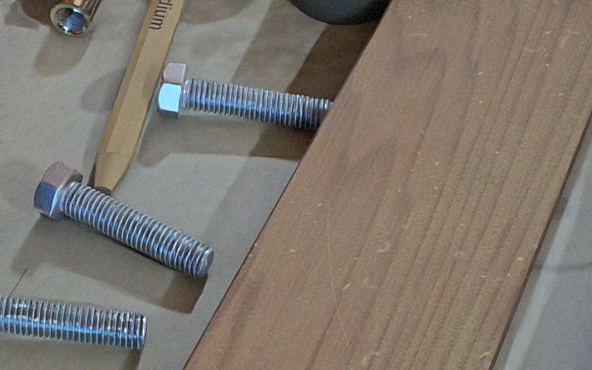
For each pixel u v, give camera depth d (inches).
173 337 19.85
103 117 22.44
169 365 19.55
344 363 18.80
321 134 21.40
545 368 19.80
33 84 22.83
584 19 23.29
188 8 24.13
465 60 22.55
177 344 19.78
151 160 21.92
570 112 21.93
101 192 21.17
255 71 23.25
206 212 21.31
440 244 20.16
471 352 19.00
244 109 22.14
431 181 20.90
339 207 20.50
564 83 22.33
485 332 19.22
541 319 20.34
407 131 21.52
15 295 20.18
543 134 21.61
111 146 21.64
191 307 20.19
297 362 18.78
